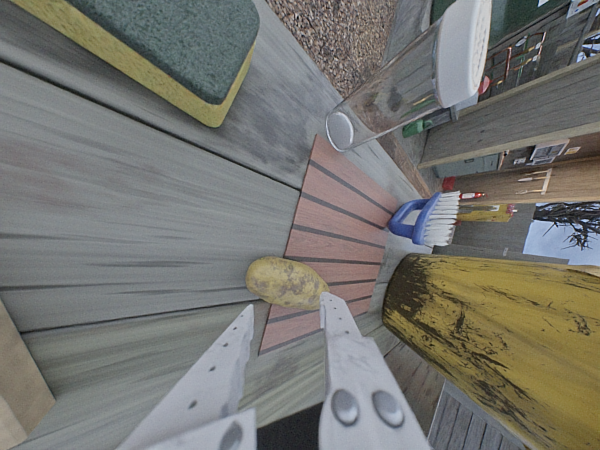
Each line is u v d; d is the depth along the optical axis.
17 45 0.053
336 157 0.157
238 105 0.098
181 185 0.087
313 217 0.152
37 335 0.067
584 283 0.173
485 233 5.359
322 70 1.046
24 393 0.061
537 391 0.153
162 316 0.093
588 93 1.401
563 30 1.671
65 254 0.067
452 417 2.081
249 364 0.138
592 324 0.147
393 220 0.243
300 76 0.121
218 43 0.064
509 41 1.528
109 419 0.086
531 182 2.836
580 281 0.177
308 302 0.121
